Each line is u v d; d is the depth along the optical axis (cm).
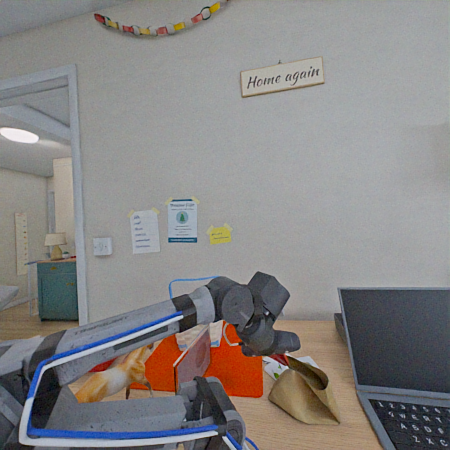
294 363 47.2
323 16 81.2
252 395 46.2
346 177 78.5
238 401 45.1
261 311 30.3
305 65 80.9
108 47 97.4
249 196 84.6
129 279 92.9
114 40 96.9
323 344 62.8
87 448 19.8
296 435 37.2
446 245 72.5
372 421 37.5
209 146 87.9
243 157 85.4
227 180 86.3
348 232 78.0
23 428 15.1
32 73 102.8
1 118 156.3
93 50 98.7
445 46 73.9
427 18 75.1
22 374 18.3
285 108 82.9
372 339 46.2
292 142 82.2
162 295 90.0
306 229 80.6
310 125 81.2
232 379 51.3
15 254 320.7
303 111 81.7
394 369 43.6
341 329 64.1
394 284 75.0
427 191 73.9
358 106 78.4
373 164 77.0
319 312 79.1
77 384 53.5
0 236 303.8
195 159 88.9
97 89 97.9
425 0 75.3
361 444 35.1
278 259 82.1
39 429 16.6
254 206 84.2
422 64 75.0
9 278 310.8
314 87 81.2
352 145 78.4
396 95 76.3
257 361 57.1
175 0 92.1
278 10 84.3
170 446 23.7
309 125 81.2
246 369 54.4
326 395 36.7
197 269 87.6
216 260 86.3
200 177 88.3
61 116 186.2
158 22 93.3
